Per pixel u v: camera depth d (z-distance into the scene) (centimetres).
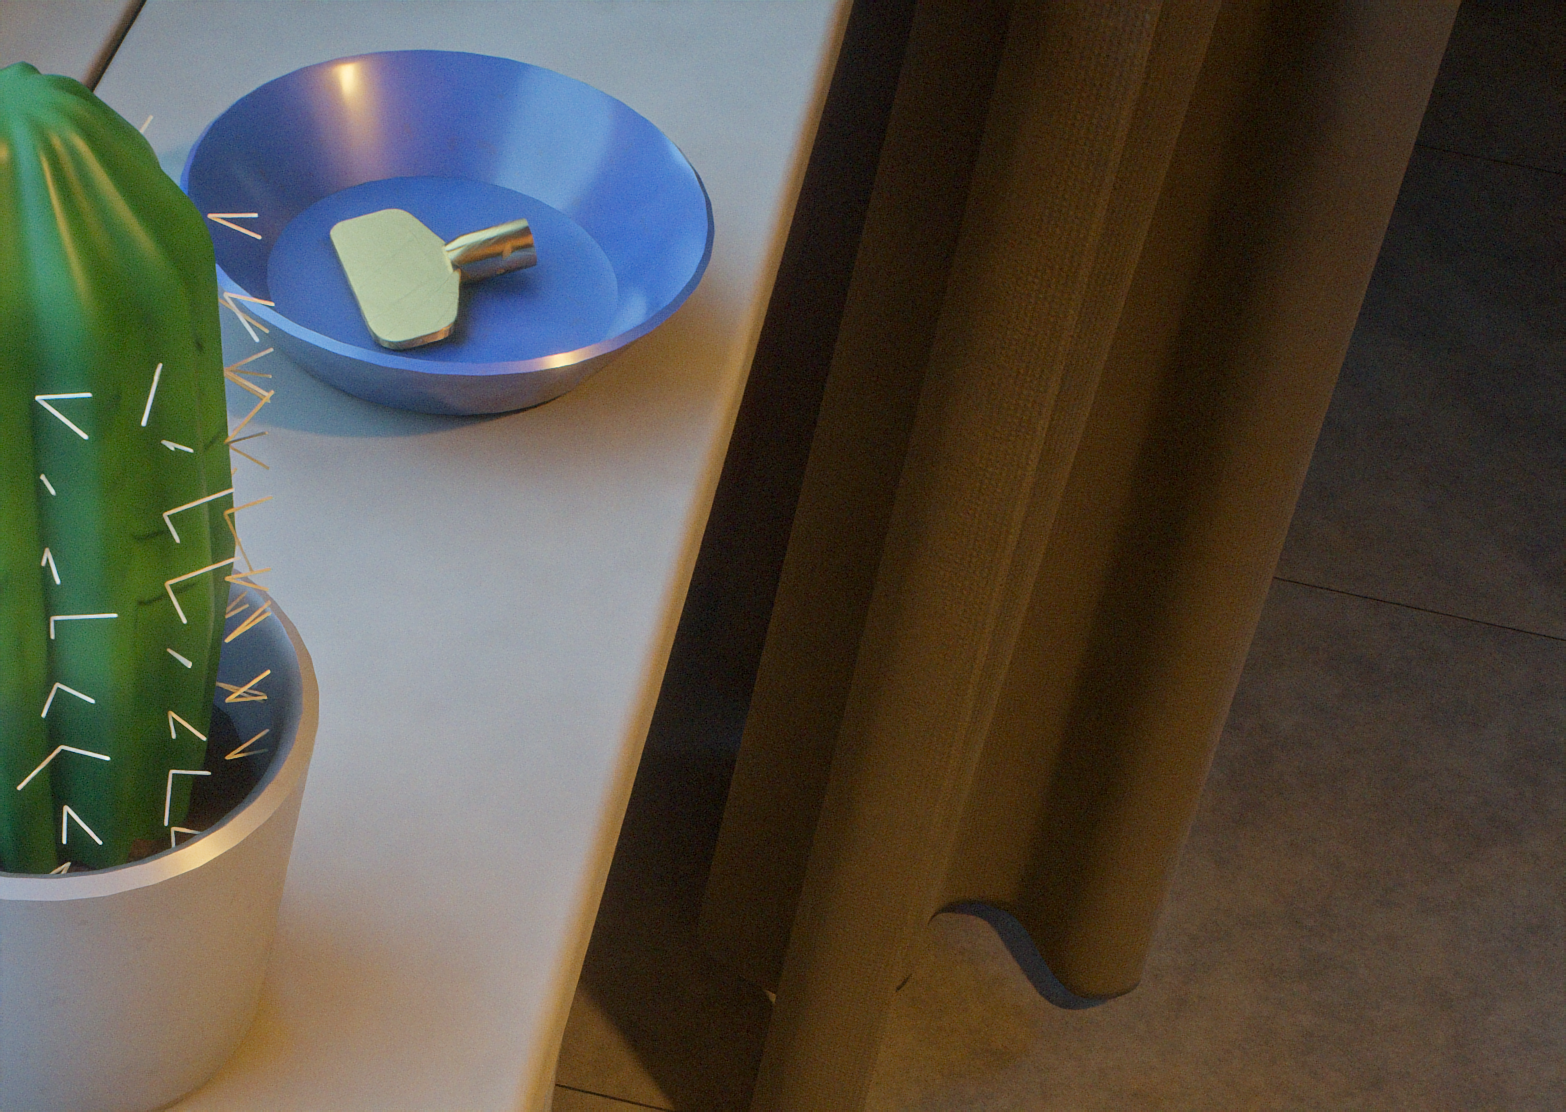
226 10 64.3
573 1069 166.8
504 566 53.4
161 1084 43.7
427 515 54.1
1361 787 187.9
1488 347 220.0
